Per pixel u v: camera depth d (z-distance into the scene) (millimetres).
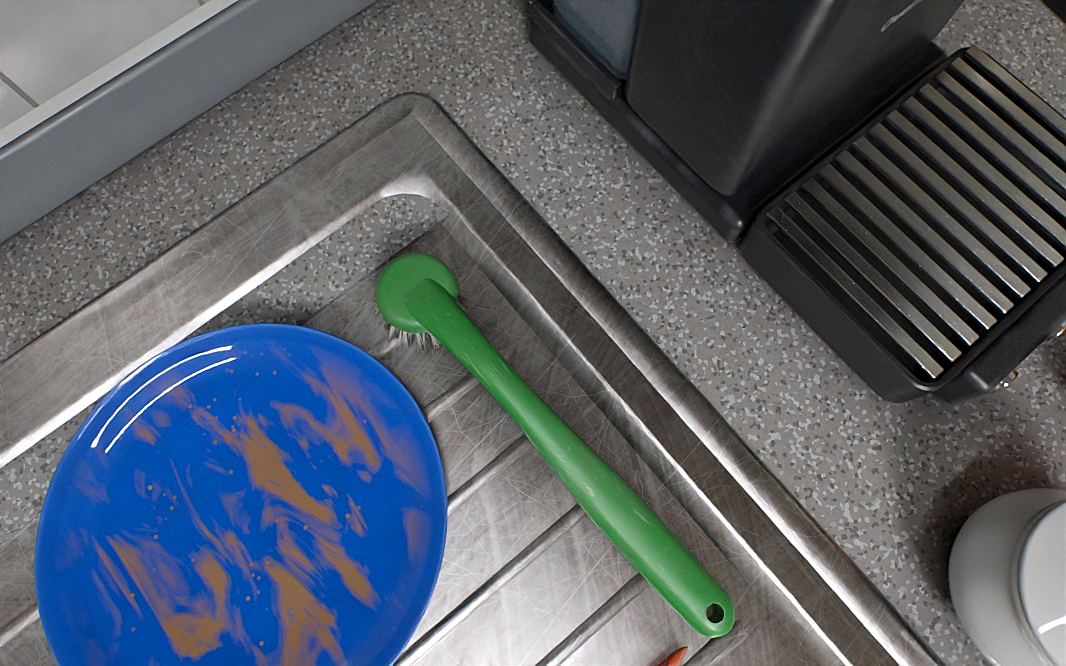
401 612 314
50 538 325
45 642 330
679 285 373
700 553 337
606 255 379
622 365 359
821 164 345
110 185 397
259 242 383
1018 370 357
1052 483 340
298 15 399
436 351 369
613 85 362
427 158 396
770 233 335
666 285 374
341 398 350
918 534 334
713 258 378
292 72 418
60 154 367
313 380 353
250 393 354
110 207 393
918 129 347
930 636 321
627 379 356
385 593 322
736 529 334
